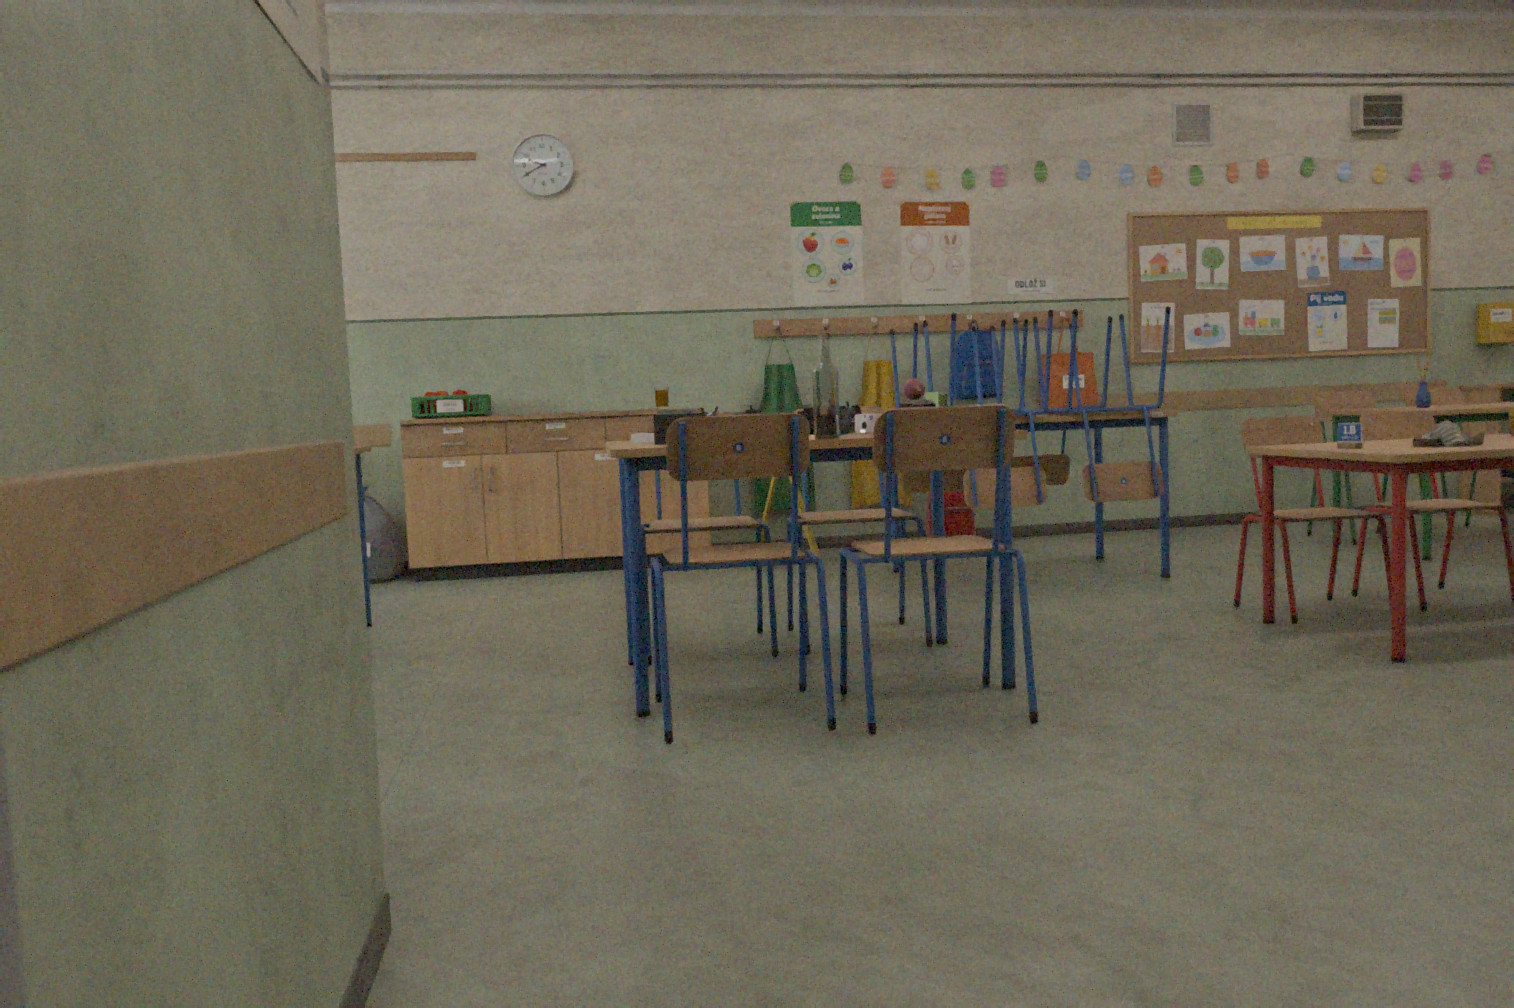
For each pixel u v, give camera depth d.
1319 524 7.235
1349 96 7.334
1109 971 1.785
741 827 2.457
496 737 3.219
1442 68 7.411
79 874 0.842
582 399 6.787
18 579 0.761
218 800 1.160
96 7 0.958
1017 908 2.017
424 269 6.607
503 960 1.903
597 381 6.792
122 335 0.976
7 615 0.744
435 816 2.602
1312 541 6.480
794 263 6.903
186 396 1.128
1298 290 7.369
